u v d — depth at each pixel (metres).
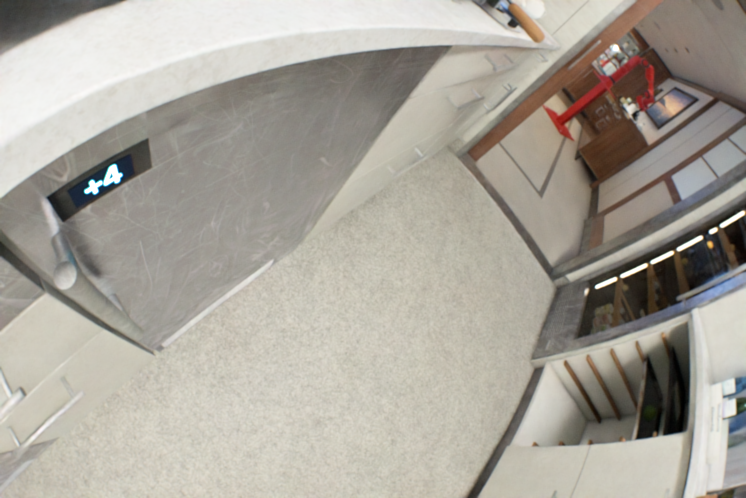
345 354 1.050
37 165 0.086
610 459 0.626
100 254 0.211
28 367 0.193
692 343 0.661
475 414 1.179
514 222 1.847
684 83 2.395
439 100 0.647
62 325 0.220
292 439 0.853
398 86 0.415
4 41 0.061
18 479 0.327
